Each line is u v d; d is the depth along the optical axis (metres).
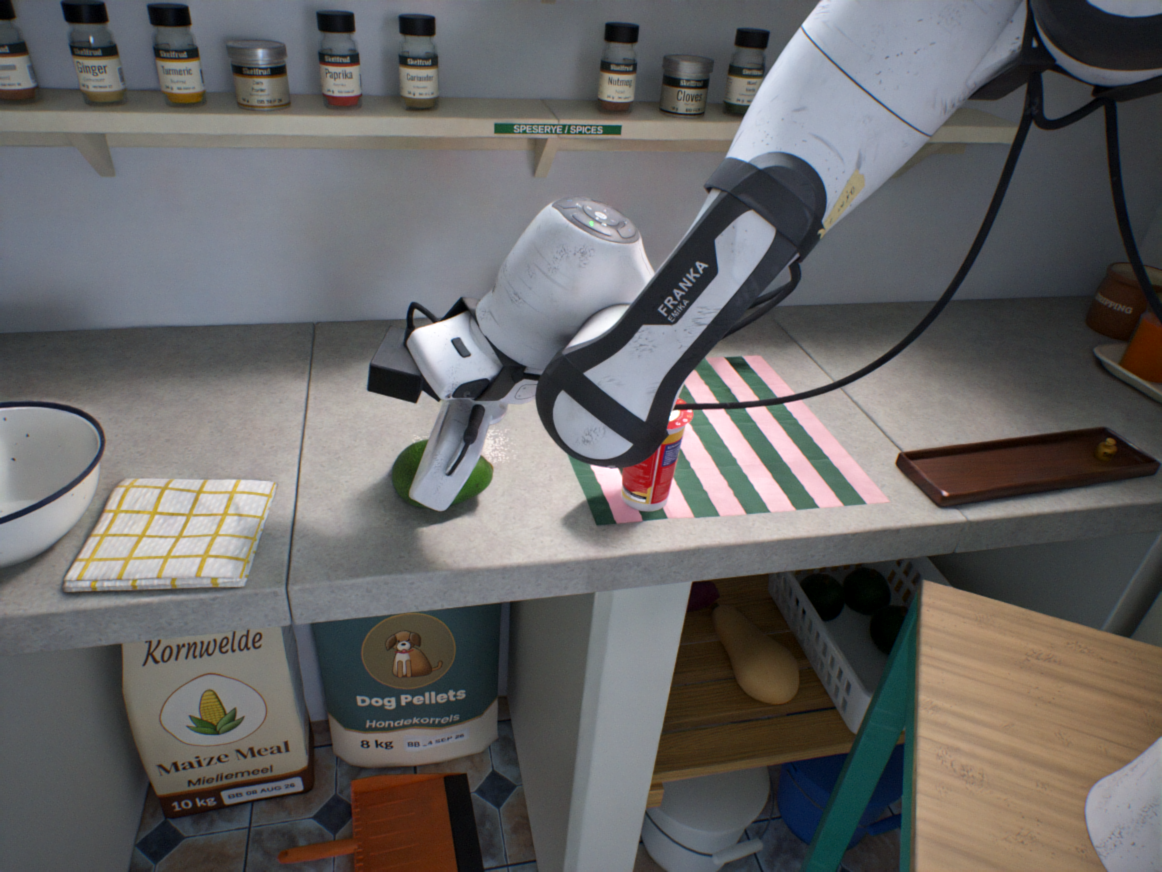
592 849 1.125
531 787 1.414
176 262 1.069
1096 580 1.087
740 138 0.511
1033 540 0.893
